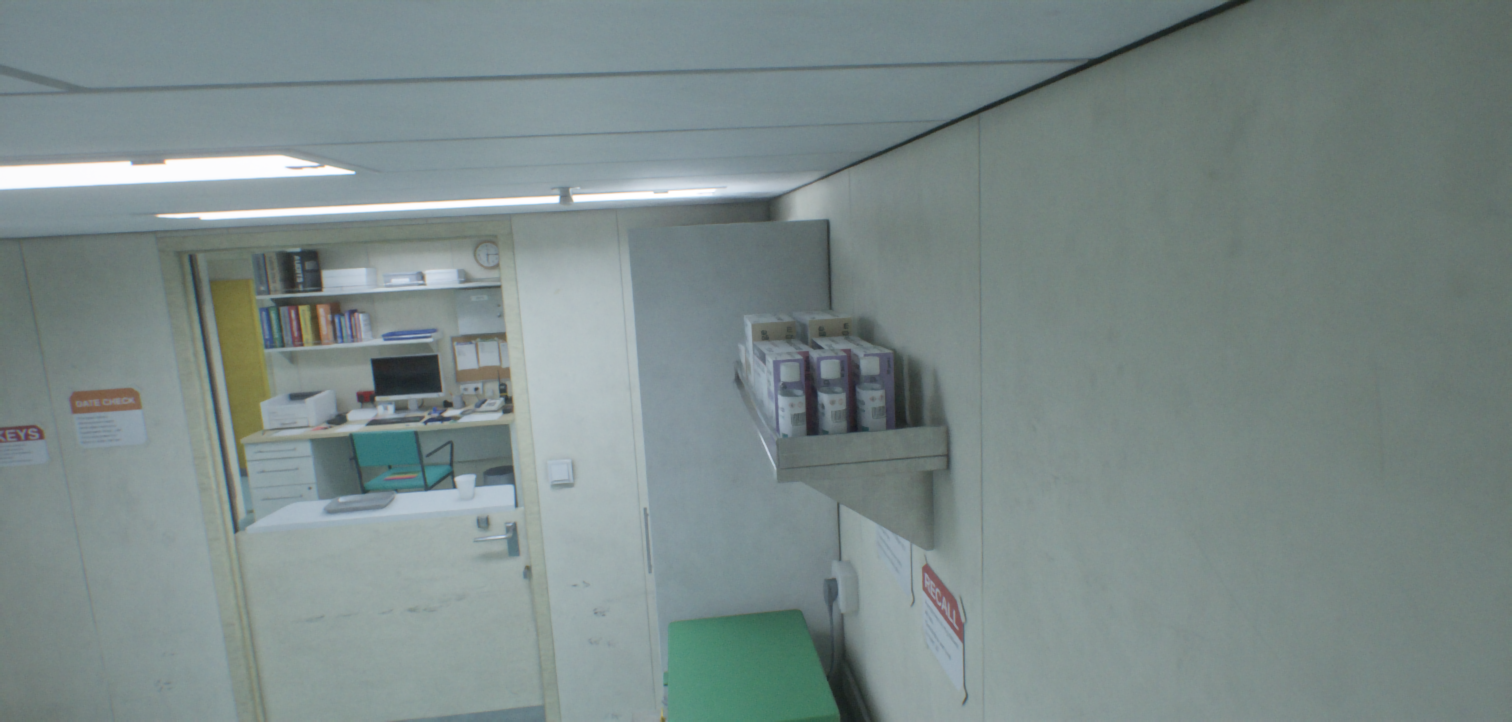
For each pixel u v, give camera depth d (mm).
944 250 968
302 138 772
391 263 5740
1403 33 358
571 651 2745
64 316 2395
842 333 1315
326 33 422
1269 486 459
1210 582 517
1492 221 325
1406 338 367
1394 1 361
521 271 2530
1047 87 685
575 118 741
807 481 1045
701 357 1660
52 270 2372
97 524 2499
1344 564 410
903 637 1285
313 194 1418
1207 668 526
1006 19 467
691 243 1621
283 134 742
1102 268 618
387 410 5715
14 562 2488
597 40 466
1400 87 361
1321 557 425
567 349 2585
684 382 1664
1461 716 353
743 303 1653
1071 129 650
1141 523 590
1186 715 552
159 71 483
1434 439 357
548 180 1388
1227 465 493
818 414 1081
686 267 1628
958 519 985
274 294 5442
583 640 2744
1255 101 448
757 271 1646
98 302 2400
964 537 968
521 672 2795
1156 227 547
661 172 1351
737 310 1653
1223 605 506
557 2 390
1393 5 361
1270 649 467
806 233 1645
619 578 2725
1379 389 383
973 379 903
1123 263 589
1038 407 745
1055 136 677
